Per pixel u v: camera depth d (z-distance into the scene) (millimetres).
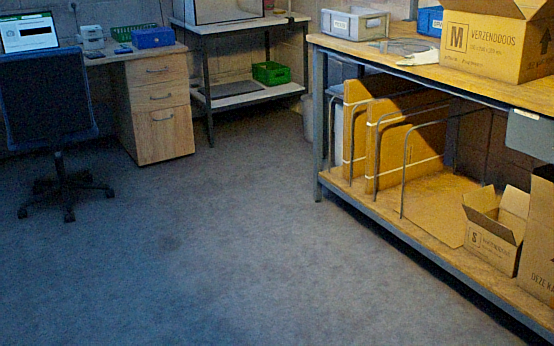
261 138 3976
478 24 1854
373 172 2658
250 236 2729
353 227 2777
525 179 2596
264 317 2163
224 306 2234
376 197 2667
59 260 2587
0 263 2580
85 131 2870
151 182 3348
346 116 2724
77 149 3895
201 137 4035
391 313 2160
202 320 2159
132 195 3193
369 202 2622
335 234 2720
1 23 3184
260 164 3545
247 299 2271
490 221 2017
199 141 3961
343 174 2861
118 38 3561
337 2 3660
